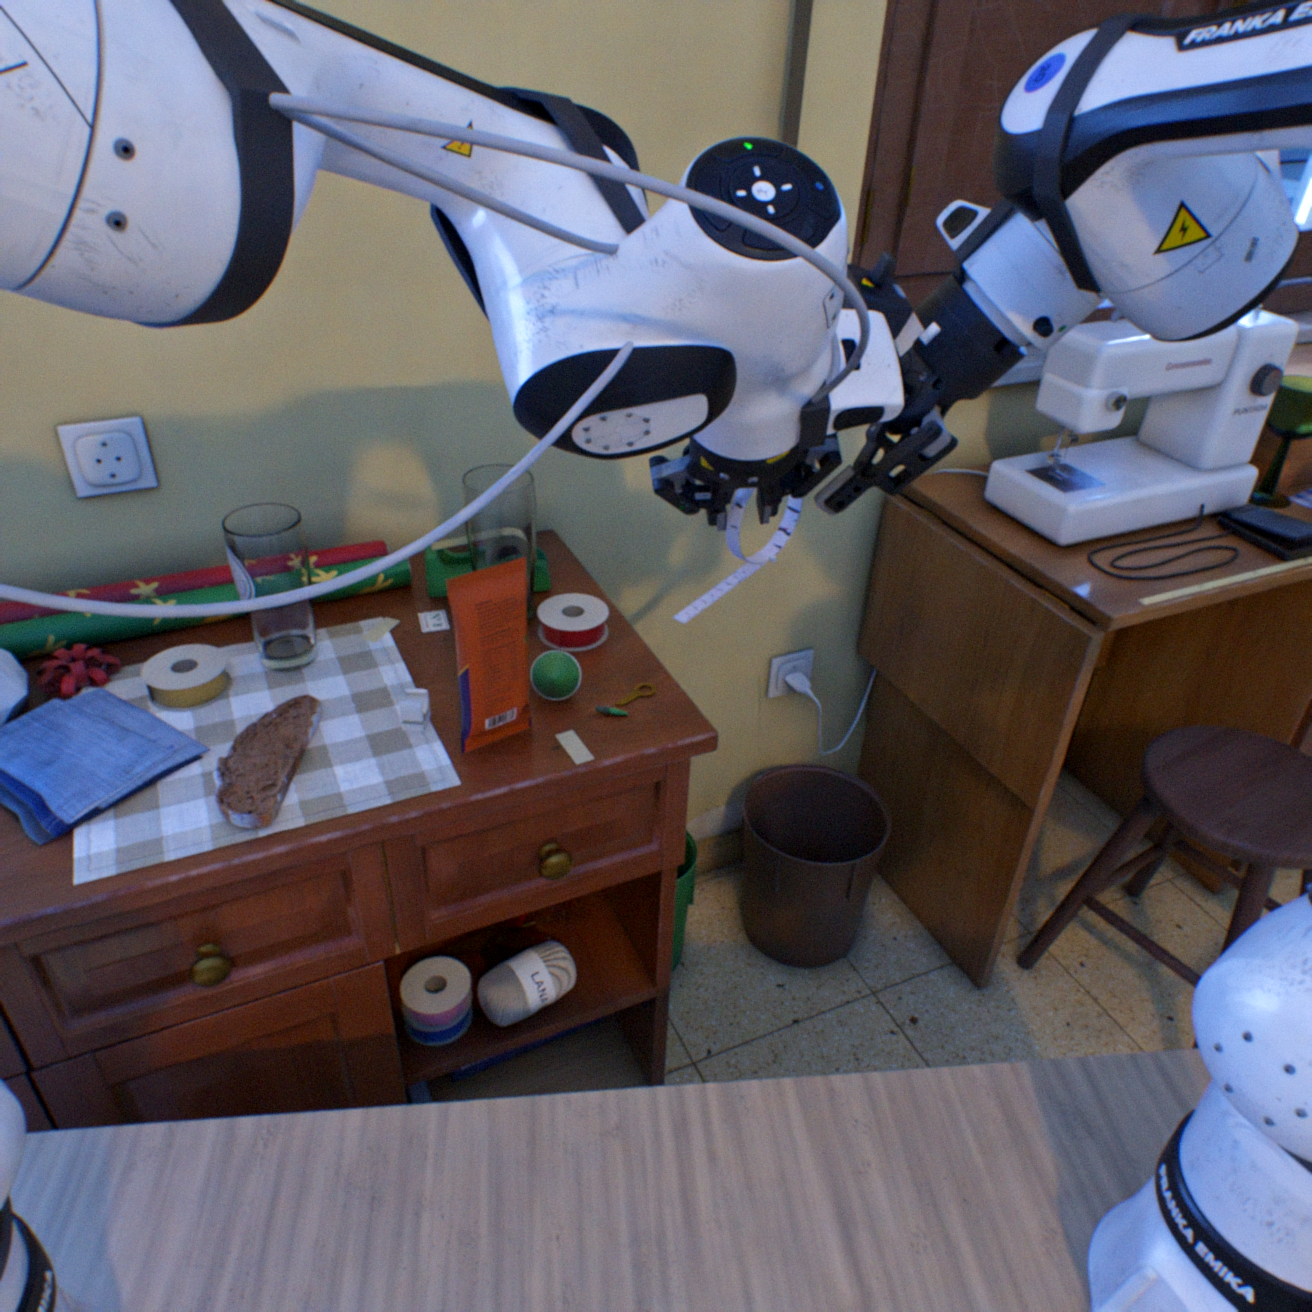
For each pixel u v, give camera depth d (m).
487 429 1.301
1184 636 1.895
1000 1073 0.830
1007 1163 0.768
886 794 1.881
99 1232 0.702
